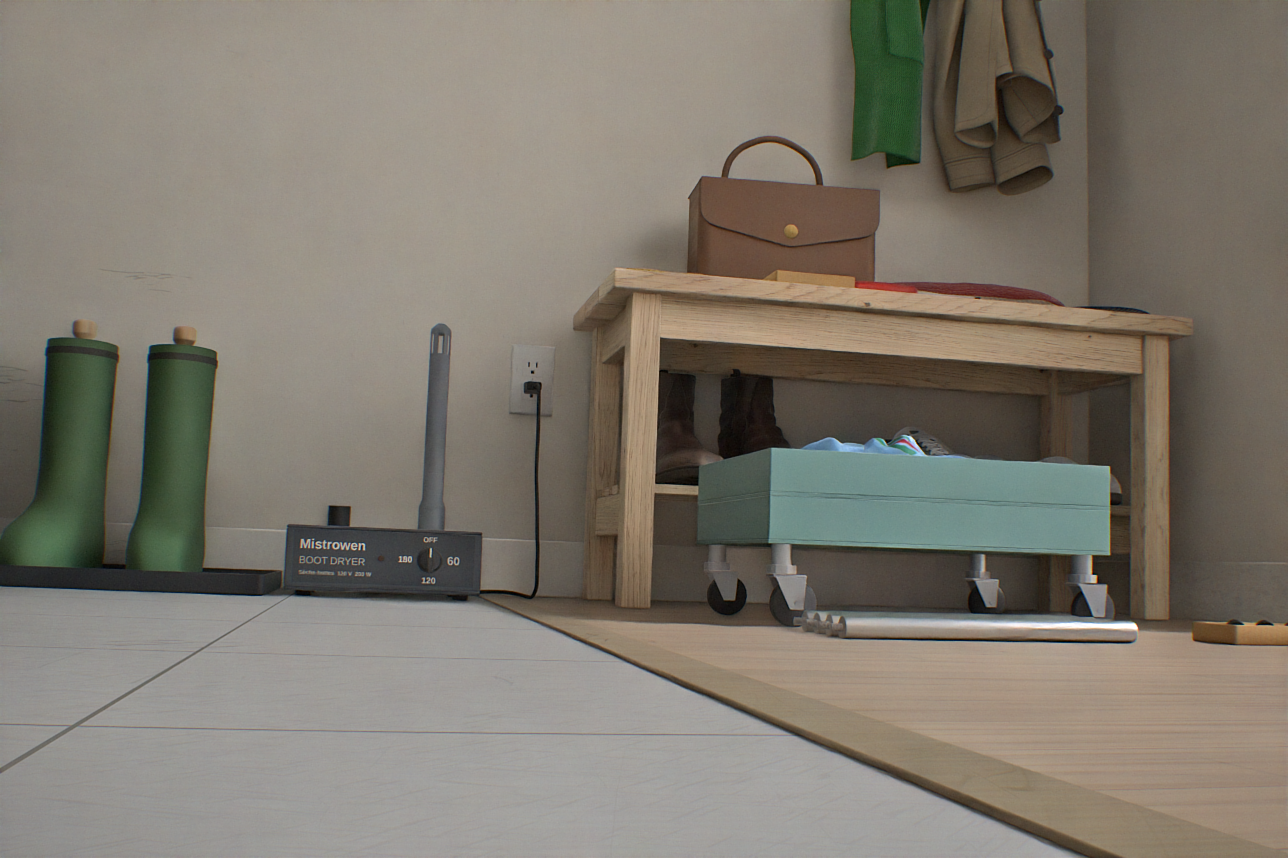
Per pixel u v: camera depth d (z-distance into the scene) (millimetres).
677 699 602
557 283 2111
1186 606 1965
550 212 2119
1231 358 1909
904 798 361
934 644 1120
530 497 2071
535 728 483
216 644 818
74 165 1965
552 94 2137
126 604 1268
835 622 1192
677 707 569
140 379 1959
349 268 2042
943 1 2197
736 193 1997
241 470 1980
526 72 2131
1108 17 2290
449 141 2093
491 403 2071
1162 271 2095
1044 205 2314
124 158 1982
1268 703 667
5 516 1901
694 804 343
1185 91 2052
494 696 586
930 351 1859
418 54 2095
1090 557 1422
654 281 1752
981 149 2220
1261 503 1825
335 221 2043
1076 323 1884
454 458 2051
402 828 299
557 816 320
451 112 2098
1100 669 880
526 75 2130
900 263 2244
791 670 797
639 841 295
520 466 2072
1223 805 364
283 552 1971
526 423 2080
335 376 2023
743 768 406
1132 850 286
